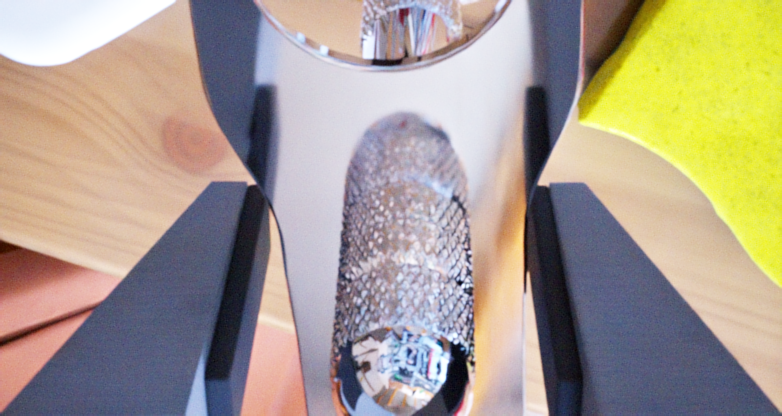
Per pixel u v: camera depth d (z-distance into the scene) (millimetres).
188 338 107
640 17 389
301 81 115
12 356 855
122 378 101
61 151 433
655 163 415
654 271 116
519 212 122
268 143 119
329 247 125
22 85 428
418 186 121
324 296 129
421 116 117
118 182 434
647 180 417
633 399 99
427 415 108
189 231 124
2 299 801
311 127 118
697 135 384
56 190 437
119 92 425
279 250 436
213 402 107
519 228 123
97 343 106
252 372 1210
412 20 153
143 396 99
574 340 110
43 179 436
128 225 438
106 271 446
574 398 106
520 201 122
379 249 120
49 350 893
